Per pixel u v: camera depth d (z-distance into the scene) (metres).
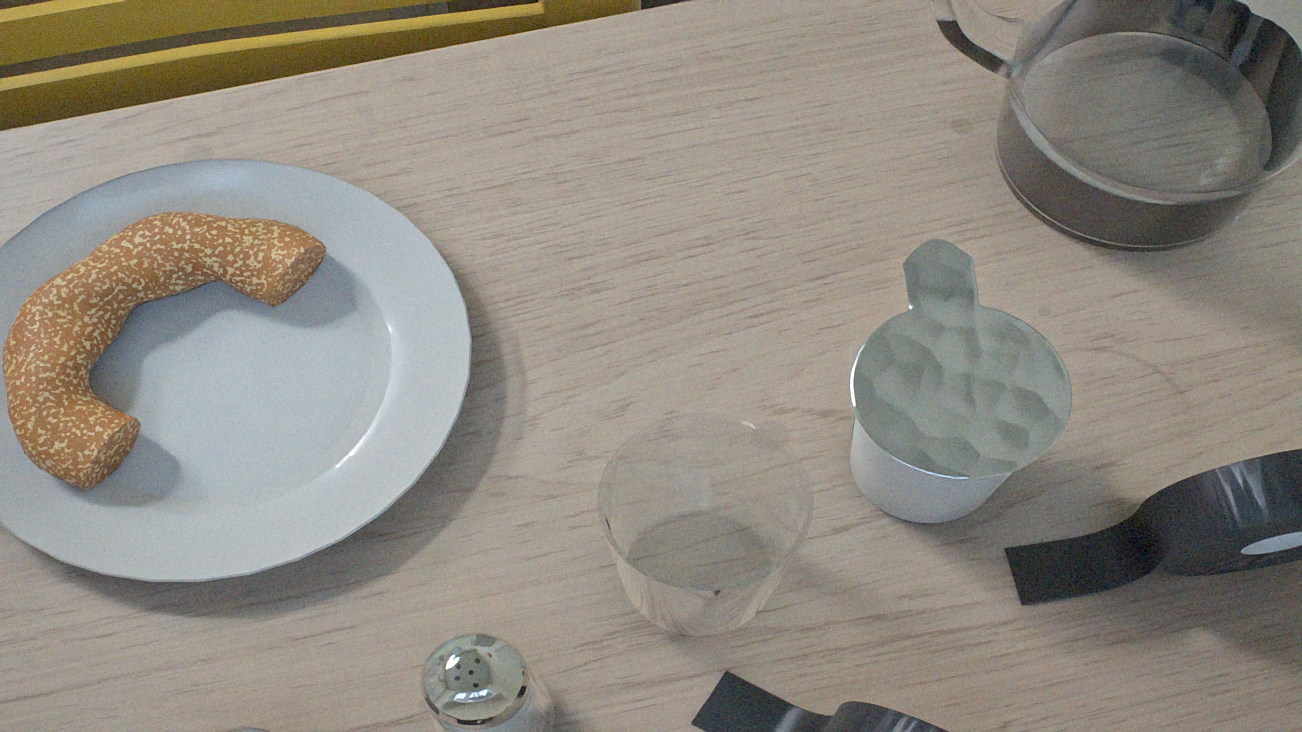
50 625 0.622
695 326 0.677
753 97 0.725
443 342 0.656
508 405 0.662
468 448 0.654
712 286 0.685
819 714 0.599
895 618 0.625
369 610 0.625
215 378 0.661
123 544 0.621
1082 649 0.620
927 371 0.576
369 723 0.607
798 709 0.607
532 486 0.647
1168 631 0.623
